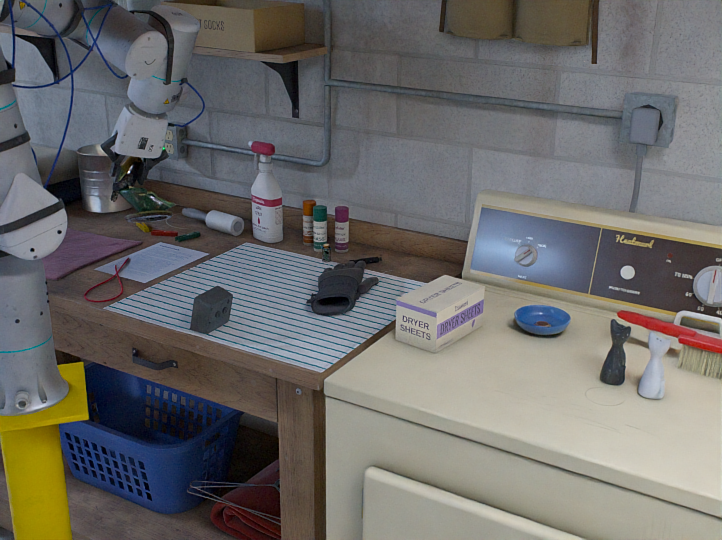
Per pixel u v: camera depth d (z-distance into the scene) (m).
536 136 2.143
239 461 2.745
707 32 1.887
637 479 1.370
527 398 1.575
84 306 2.070
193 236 2.496
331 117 2.421
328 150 2.422
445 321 1.731
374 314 2.030
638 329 1.842
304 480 1.934
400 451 1.595
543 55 2.077
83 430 2.509
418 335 1.744
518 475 1.482
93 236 2.485
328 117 2.391
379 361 1.699
